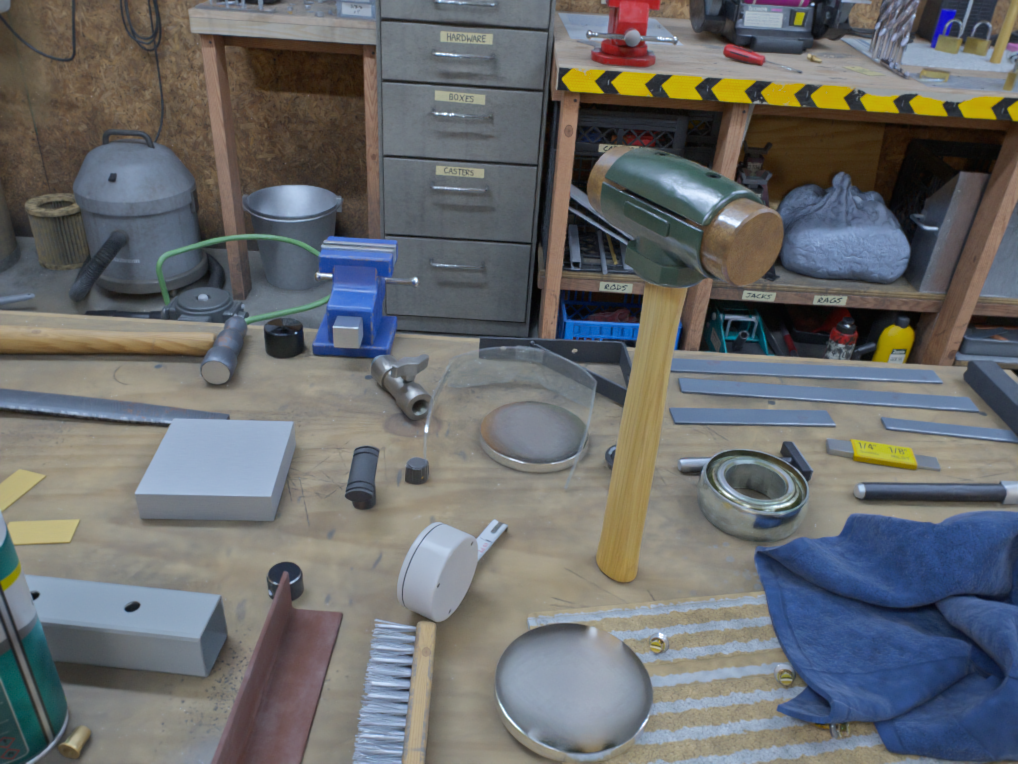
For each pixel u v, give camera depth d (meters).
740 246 0.441
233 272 2.650
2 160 2.862
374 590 0.608
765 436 0.805
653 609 0.603
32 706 0.463
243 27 2.237
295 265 2.732
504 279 2.470
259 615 0.581
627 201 0.488
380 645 0.544
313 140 2.815
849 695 0.519
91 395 0.793
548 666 0.541
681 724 0.523
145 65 2.692
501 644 0.573
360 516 0.674
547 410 0.800
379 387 0.836
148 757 0.487
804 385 0.890
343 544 0.645
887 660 0.556
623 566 0.619
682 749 0.508
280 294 2.755
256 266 2.923
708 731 0.520
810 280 2.368
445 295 2.500
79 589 0.541
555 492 0.714
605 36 1.851
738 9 2.125
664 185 0.468
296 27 2.236
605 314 2.585
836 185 2.317
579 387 0.859
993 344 2.364
